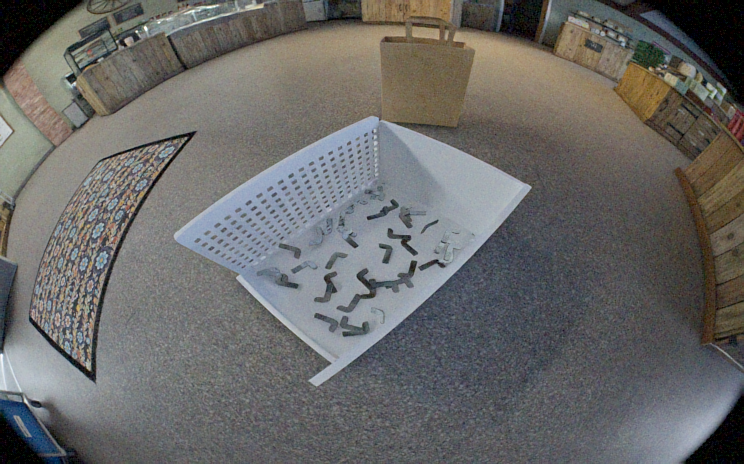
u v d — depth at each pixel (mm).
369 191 600
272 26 2234
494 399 370
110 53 853
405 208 569
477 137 716
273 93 972
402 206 572
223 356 439
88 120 1926
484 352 422
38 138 1299
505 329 441
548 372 381
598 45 1257
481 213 463
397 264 514
